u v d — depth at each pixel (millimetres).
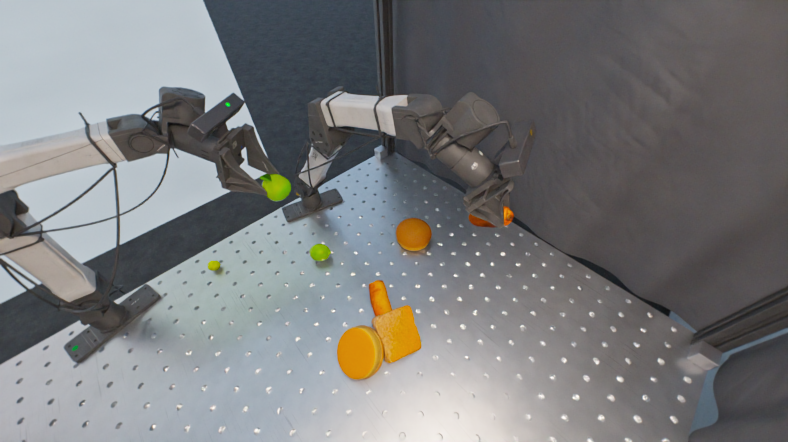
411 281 775
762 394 494
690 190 556
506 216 557
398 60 924
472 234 886
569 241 795
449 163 500
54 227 1746
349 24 5783
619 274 759
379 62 918
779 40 392
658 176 580
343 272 799
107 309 665
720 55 431
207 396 600
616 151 599
